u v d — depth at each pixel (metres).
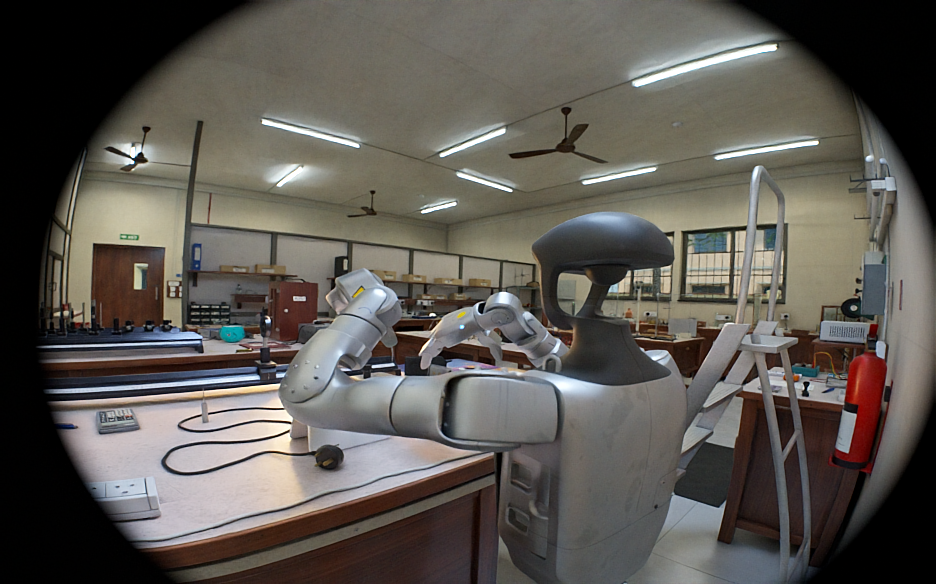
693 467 2.301
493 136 4.572
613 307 6.840
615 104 3.634
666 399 0.379
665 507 0.412
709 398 1.122
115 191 5.470
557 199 7.410
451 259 6.610
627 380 0.350
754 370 5.022
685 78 3.046
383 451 0.674
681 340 3.775
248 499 0.473
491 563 0.725
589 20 2.396
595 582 0.346
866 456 1.022
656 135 4.298
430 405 0.316
